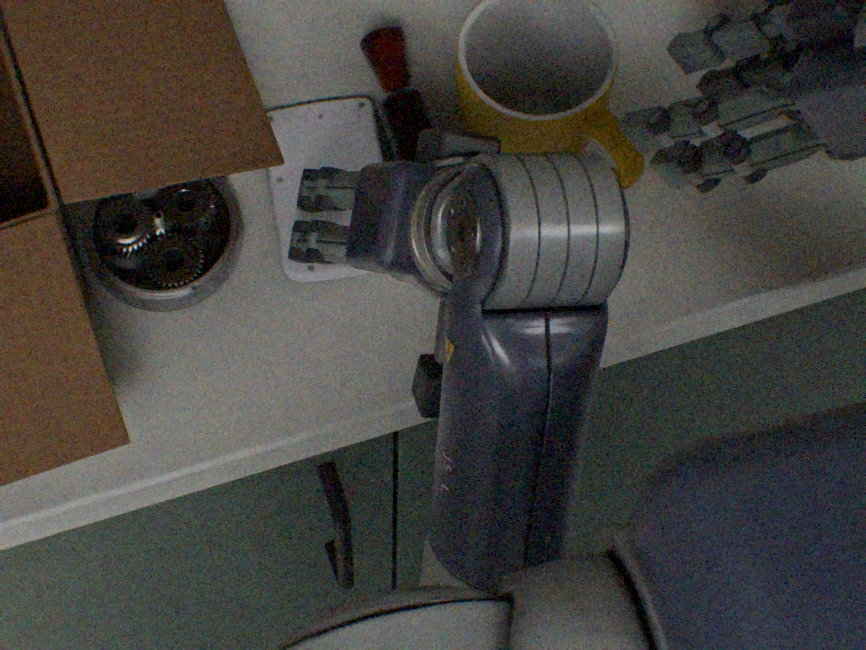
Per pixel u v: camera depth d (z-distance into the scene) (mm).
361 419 1166
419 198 978
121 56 1118
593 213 887
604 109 1129
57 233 1060
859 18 973
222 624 1493
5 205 1203
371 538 1418
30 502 1142
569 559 706
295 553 1393
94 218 1188
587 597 677
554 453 925
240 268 1198
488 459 923
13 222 1063
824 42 989
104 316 1185
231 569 1380
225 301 1190
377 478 1305
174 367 1174
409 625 669
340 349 1180
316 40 1256
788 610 632
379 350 1180
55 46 1110
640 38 1261
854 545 640
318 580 1469
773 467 651
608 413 1337
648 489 666
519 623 677
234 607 1463
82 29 1120
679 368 1301
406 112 1205
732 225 1214
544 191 883
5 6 1113
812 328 1316
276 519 1314
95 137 1091
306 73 1247
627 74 1251
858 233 1214
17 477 1052
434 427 1252
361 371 1175
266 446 1158
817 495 646
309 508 1316
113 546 1261
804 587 635
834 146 1002
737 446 659
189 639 1502
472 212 889
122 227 1200
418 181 983
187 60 1129
